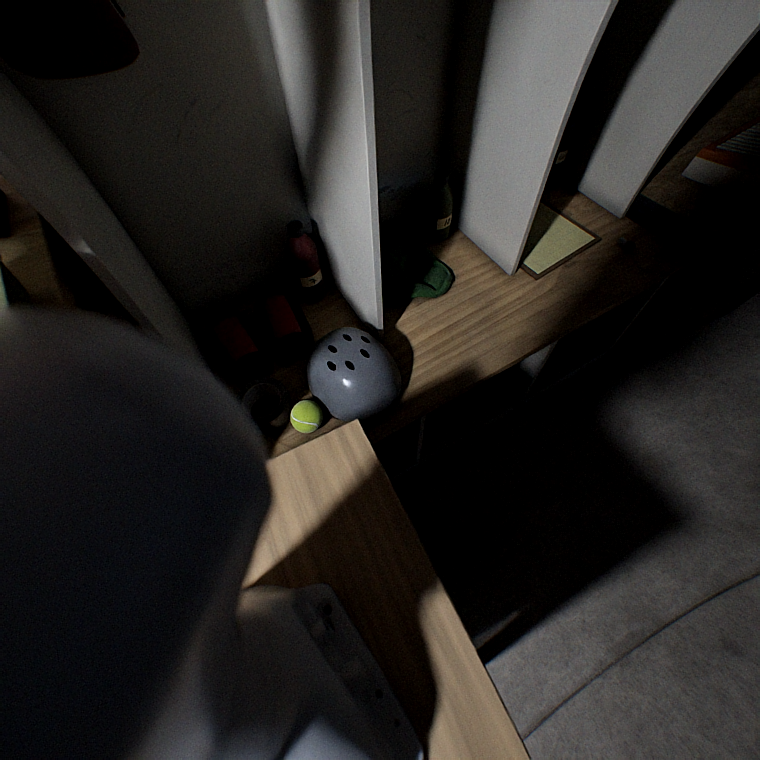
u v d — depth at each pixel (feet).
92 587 0.238
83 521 0.240
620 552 3.521
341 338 2.613
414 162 3.235
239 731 0.598
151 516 0.265
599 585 3.409
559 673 3.144
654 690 3.099
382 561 1.333
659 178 3.467
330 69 1.744
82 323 0.312
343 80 1.687
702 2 2.719
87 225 1.648
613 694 3.086
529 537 3.637
